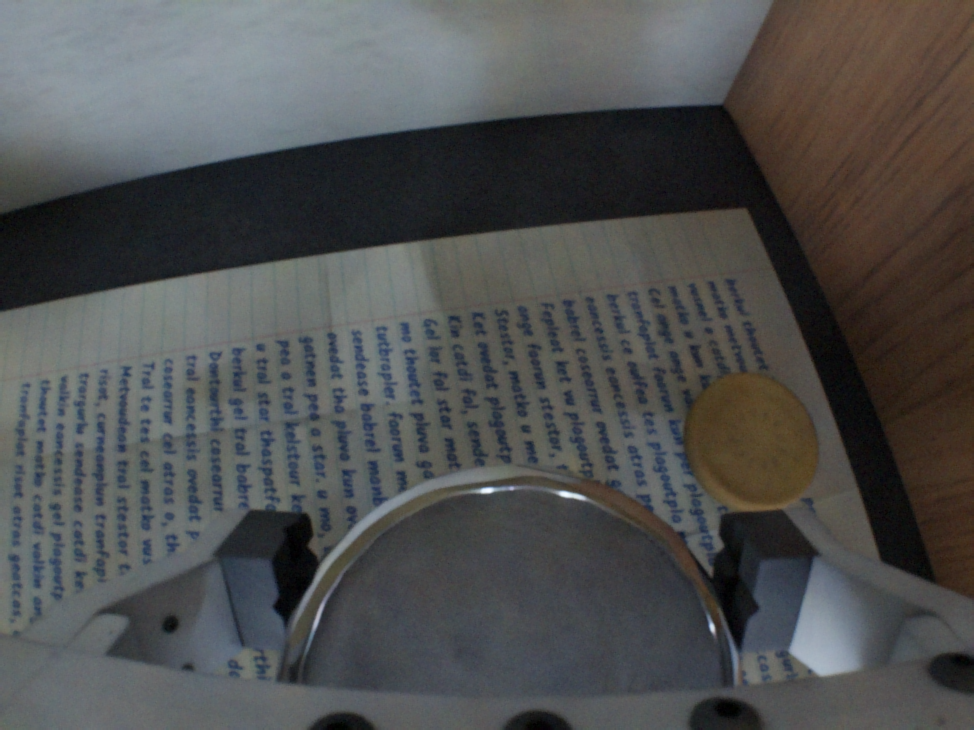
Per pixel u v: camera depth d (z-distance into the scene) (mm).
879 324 186
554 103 233
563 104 234
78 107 172
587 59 214
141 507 163
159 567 74
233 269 197
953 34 129
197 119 195
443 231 210
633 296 205
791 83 203
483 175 222
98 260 195
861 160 179
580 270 208
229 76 182
